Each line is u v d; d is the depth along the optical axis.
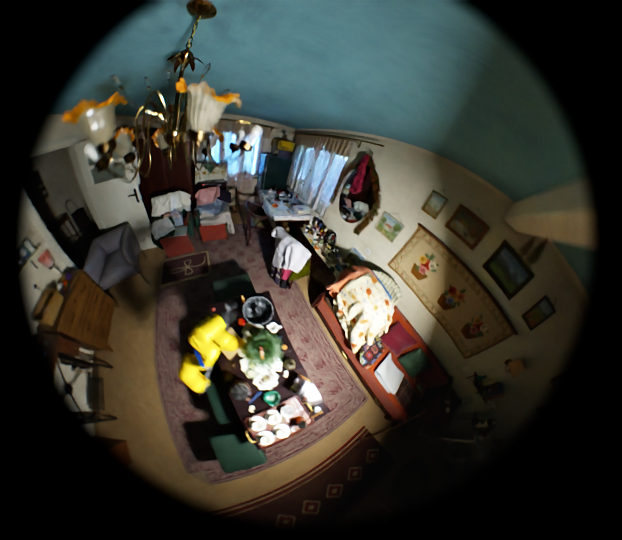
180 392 0.483
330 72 0.396
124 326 0.549
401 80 0.263
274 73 0.476
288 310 1.694
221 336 0.568
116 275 0.633
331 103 0.831
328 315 1.477
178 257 1.636
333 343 1.480
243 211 3.281
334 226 2.186
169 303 1.111
